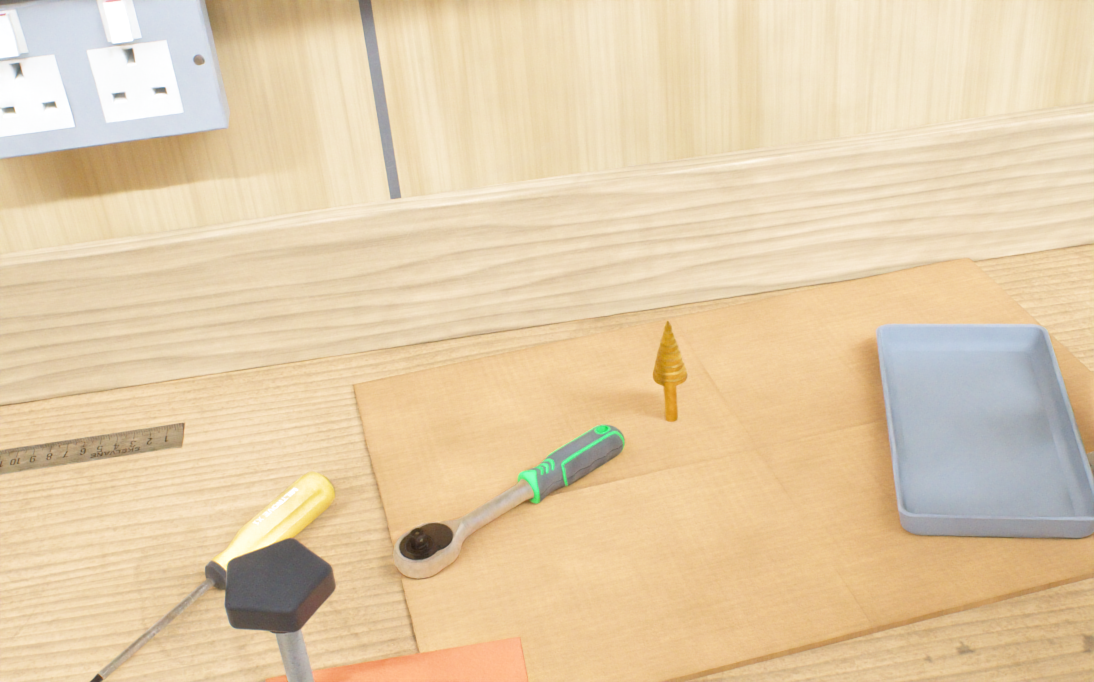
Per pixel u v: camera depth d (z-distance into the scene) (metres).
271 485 0.798
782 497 0.747
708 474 0.768
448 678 0.542
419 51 0.821
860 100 0.882
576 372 0.861
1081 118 0.891
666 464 0.778
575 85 0.848
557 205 0.869
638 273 0.905
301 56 0.812
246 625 0.494
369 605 0.709
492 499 0.744
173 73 0.764
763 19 0.843
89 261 0.842
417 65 0.826
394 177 0.864
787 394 0.824
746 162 0.873
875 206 0.904
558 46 0.833
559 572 0.712
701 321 0.898
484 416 0.830
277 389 0.880
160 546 0.761
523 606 0.693
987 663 0.644
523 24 0.822
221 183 0.848
